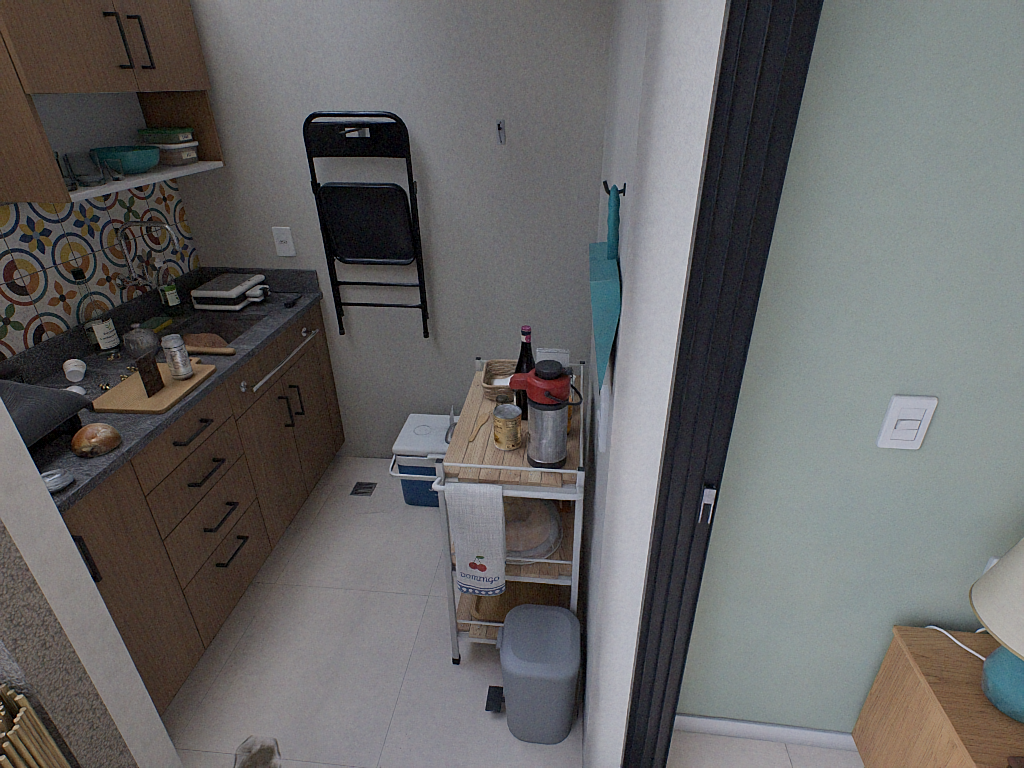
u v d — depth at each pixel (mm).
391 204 2272
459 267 2428
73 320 1934
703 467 1031
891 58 895
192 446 1756
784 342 1127
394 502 2657
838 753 1671
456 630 1848
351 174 2296
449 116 2154
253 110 2225
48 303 1844
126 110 2119
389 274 2479
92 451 1441
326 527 2516
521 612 1691
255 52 2129
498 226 2327
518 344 2568
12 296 1730
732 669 1590
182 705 1820
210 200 2414
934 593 1381
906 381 1138
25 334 1774
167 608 1685
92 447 1437
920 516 1283
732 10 711
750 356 1149
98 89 1652
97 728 823
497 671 1899
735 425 1227
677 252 871
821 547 1356
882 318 1084
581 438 1637
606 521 1137
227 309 2318
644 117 790
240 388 1985
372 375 2733
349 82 2139
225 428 1917
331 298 2565
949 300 1056
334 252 2426
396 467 2896
